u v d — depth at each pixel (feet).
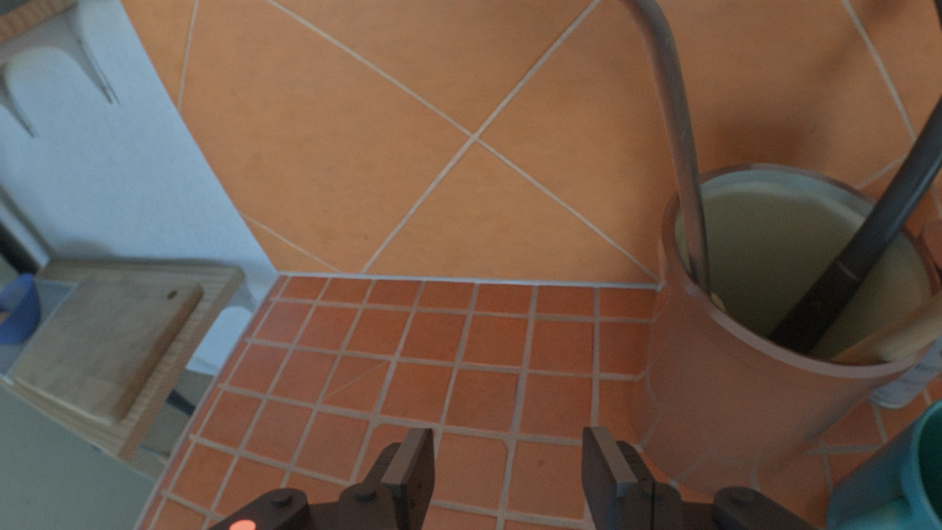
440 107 0.858
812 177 0.564
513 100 0.813
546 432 0.879
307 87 0.878
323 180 1.078
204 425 1.031
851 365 0.345
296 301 1.325
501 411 0.936
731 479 0.625
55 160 1.305
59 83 1.008
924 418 0.434
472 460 0.864
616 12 0.645
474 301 1.191
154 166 1.215
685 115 0.320
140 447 2.275
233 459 0.947
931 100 0.551
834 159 0.716
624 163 0.861
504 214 1.039
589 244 1.051
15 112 1.113
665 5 0.614
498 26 0.709
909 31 0.488
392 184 1.042
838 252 0.574
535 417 0.910
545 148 0.879
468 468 0.853
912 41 0.497
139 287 1.466
